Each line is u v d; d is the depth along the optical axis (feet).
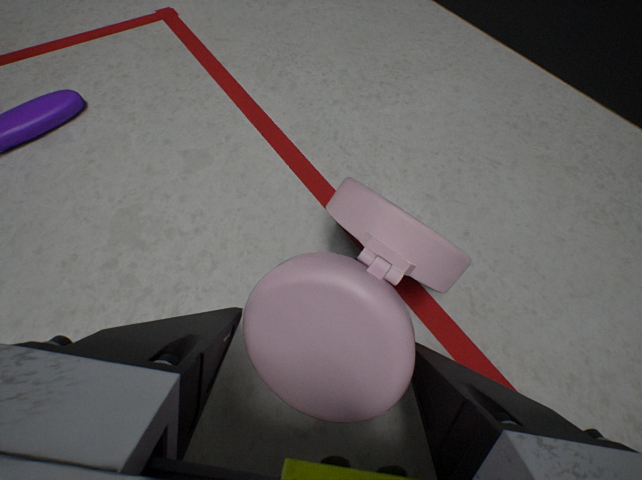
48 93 0.685
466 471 0.251
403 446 0.437
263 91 0.790
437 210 0.640
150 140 0.686
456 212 0.641
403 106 0.794
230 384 0.462
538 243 0.616
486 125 0.777
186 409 0.241
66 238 0.560
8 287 0.512
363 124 0.752
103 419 0.168
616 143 0.774
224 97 0.770
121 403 0.179
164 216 0.595
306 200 0.633
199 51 0.854
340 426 0.444
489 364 0.497
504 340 0.518
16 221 0.571
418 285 0.556
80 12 0.913
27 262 0.534
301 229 0.599
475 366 0.494
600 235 0.634
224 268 0.550
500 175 0.698
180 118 0.725
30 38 0.838
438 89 0.837
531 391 0.482
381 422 0.449
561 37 0.840
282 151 0.693
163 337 0.272
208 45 0.871
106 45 0.843
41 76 0.767
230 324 0.355
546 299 0.558
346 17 0.989
